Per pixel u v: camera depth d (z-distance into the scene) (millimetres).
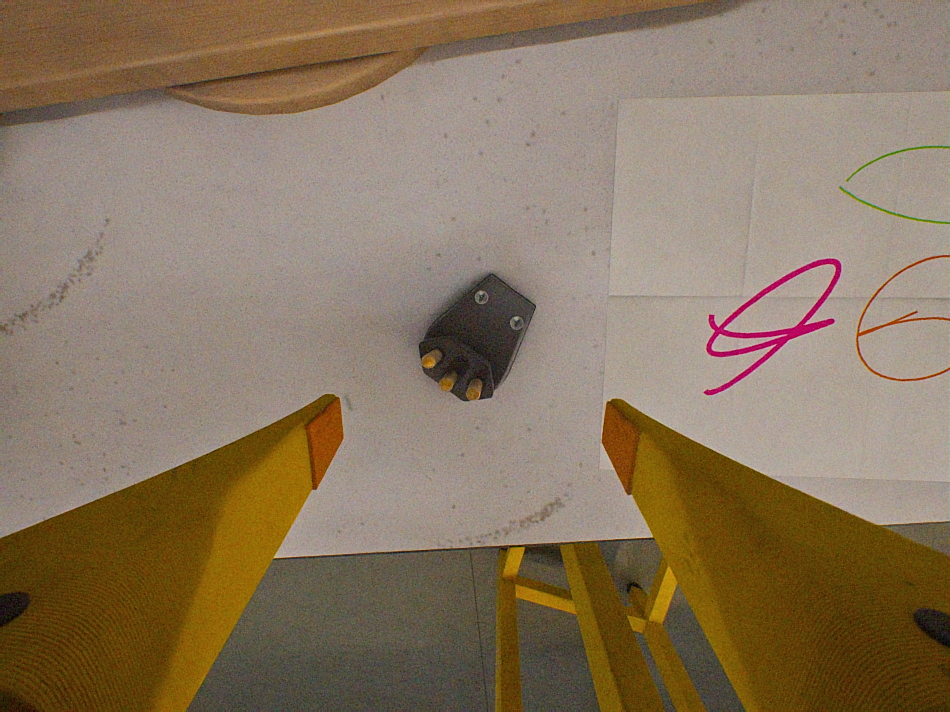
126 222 209
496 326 185
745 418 200
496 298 183
